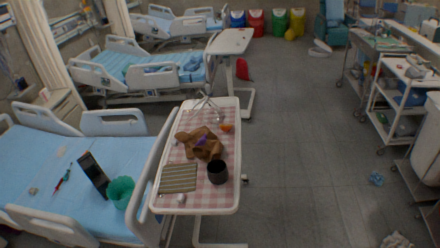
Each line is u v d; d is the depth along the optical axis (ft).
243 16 17.176
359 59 11.072
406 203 5.563
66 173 4.927
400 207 5.510
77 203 4.341
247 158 7.773
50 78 8.088
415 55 6.615
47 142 6.029
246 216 6.055
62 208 4.252
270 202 6.320
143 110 10.955
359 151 7.391
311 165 7.201
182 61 10.003
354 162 7.048
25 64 7.380
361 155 7.238
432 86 5.314
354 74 9.980
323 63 13.147
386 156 7.035
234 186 3.313
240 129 4.317
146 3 17.451
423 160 5.124
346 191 6.244
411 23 15.045
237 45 7.853
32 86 7.067
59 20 8.613
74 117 8.295
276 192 6.563
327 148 7.702
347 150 7.505
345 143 7.779
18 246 5.485
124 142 5.845
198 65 9.139
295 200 6.266
